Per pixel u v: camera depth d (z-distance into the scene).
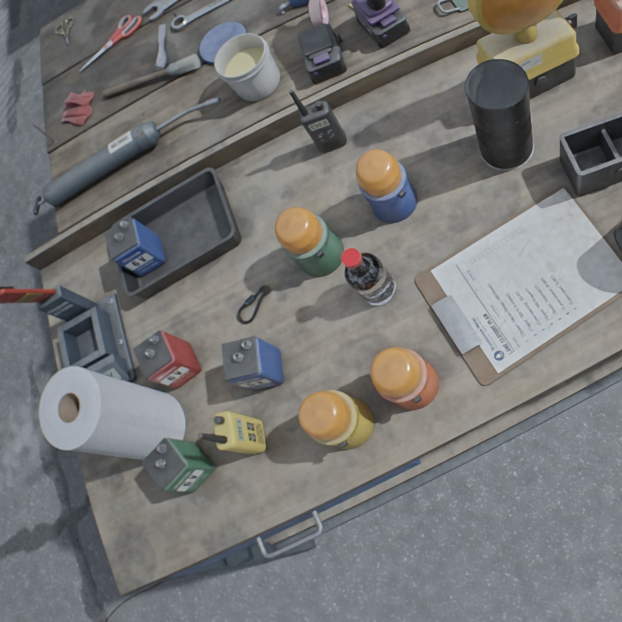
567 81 1.203
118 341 1.008
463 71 1.217
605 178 1.081
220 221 1.104
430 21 1.344
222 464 0.946
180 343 0.975
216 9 1.389
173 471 0.847
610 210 1.101
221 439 0.833
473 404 0.982
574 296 1.041
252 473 0.941
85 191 1.211
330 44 1.253
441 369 1.004
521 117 0.998
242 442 0.875
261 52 1.254
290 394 0.990
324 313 1.040
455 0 1.359
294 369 1.005
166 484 0.839
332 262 1.049
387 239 1.088
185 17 1.367
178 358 0.932
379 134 1.167
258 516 0.916
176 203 1.108
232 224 1.050
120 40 1.371
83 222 1.060
